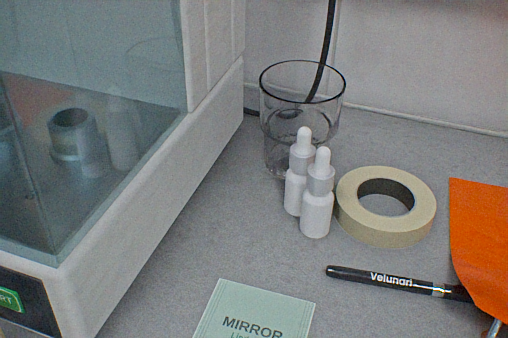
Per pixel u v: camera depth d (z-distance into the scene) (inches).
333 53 22.44
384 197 18.80
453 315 14.95
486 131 21.67
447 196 18.85
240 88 20.16
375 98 22.89
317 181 15.81
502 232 17.41
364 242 17.07
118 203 13.41
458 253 16.55
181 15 14.45
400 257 16.62
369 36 21.38
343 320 14.81
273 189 19.11
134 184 13.98
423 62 21.20
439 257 16.62
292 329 14.53
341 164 20.25
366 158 20.55
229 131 20.07
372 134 21.80
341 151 20.89
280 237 17.27
